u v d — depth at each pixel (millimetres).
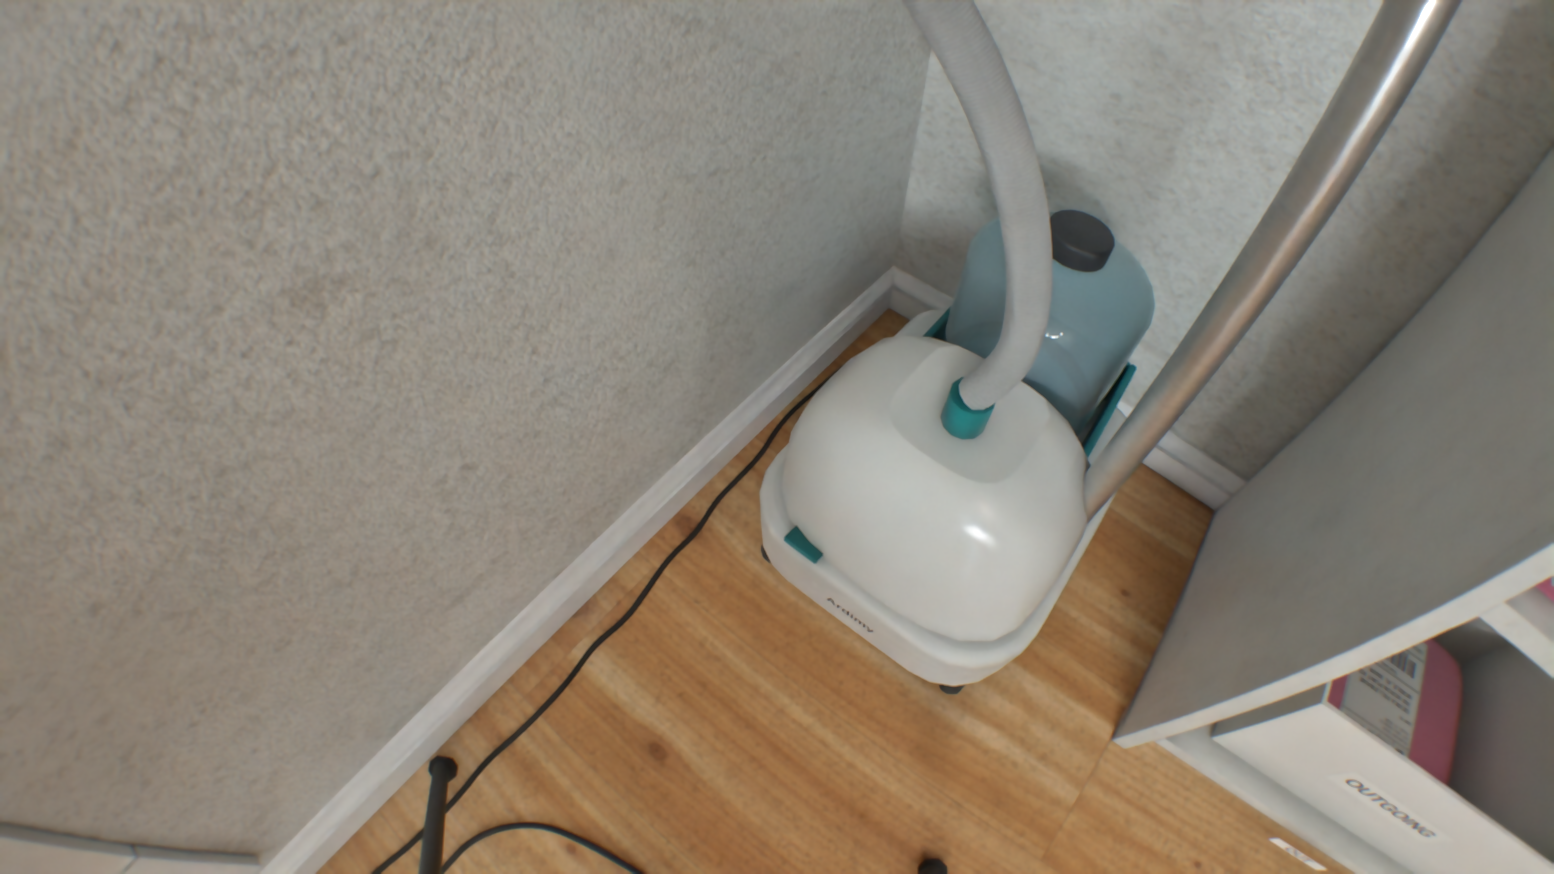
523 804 510
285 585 309
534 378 410
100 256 156
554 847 490
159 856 268
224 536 259
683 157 407
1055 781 540
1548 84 242
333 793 431
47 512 168
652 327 489
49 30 103
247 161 191
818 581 534
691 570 656
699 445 662
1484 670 466
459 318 331
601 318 434
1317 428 522
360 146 230
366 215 251
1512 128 280
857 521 451
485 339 356
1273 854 483
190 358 208
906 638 494
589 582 610
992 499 403
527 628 558
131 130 145
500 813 502
